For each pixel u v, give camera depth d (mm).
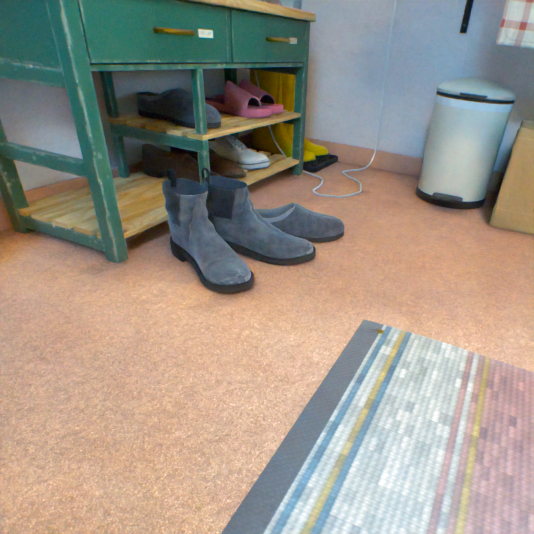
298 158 1534
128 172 1194
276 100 1580
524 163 1171
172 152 1223
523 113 1473
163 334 703
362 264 990
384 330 762
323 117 1754
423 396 626
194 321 741
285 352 691
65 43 669
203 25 916
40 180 1028
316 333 743
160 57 836
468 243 1156
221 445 526
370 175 1663
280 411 582
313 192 1415
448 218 1315
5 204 940
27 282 800
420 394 629
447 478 509
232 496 470
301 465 507
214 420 559
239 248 954
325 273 935
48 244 937
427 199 1425
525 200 1217
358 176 1635
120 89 1158
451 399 626
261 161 1352
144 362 641
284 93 1655
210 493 471
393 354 704
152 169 1207
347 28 1557
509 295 924
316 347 709
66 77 701
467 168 1324
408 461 526
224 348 686
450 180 1354
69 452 499
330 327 762
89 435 522
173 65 877
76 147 1089
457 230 1233
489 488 503
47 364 620
